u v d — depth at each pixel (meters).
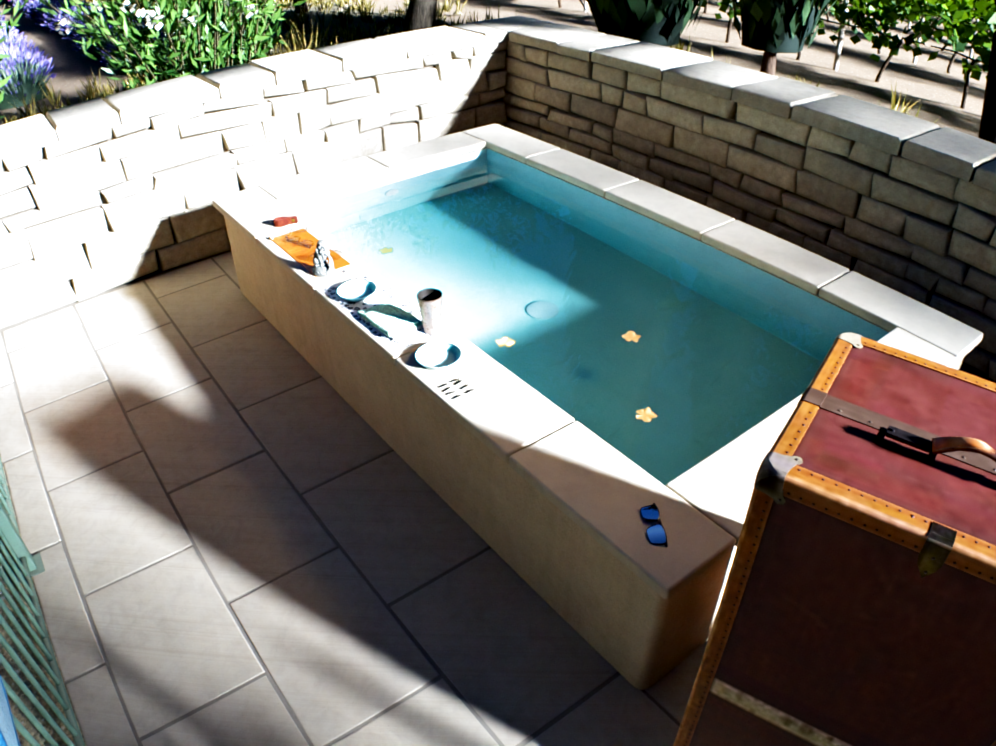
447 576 2.346
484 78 4.753
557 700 1.983
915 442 1.093
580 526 1.851
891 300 2.657
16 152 3.270
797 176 3.411
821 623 1.174
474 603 2.259
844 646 1.166
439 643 2.143
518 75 4.770
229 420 2.997
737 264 3.024
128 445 2.877
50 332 3.597
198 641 2.142
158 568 2.371
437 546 2.446
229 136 3.933
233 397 3.124
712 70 3.761
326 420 2.986
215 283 3.948
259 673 2.057
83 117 3.425
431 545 2.450
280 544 2.459
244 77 3.841
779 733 1.379
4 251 3.463
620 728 1.905
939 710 1.100
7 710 1.116
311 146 4.265
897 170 2.972
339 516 2.562
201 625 2.190
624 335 2.644
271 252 3.066
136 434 2.936
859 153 3.096
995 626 0.963
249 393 3.144
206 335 3.526
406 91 4.456
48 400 3.129
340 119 4.289
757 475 1.114
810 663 1.234
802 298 2.819
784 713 1.341
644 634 1.851
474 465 2.292
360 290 2.760
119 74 8.633
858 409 1.201
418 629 2.184
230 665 2.077
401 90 4.435
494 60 4.728
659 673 1.988
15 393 3.179
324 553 2.429
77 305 3.814
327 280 2.841
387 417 2.750
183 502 2.622
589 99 4.358
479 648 2.127
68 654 2.084
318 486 2.685
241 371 3.276
